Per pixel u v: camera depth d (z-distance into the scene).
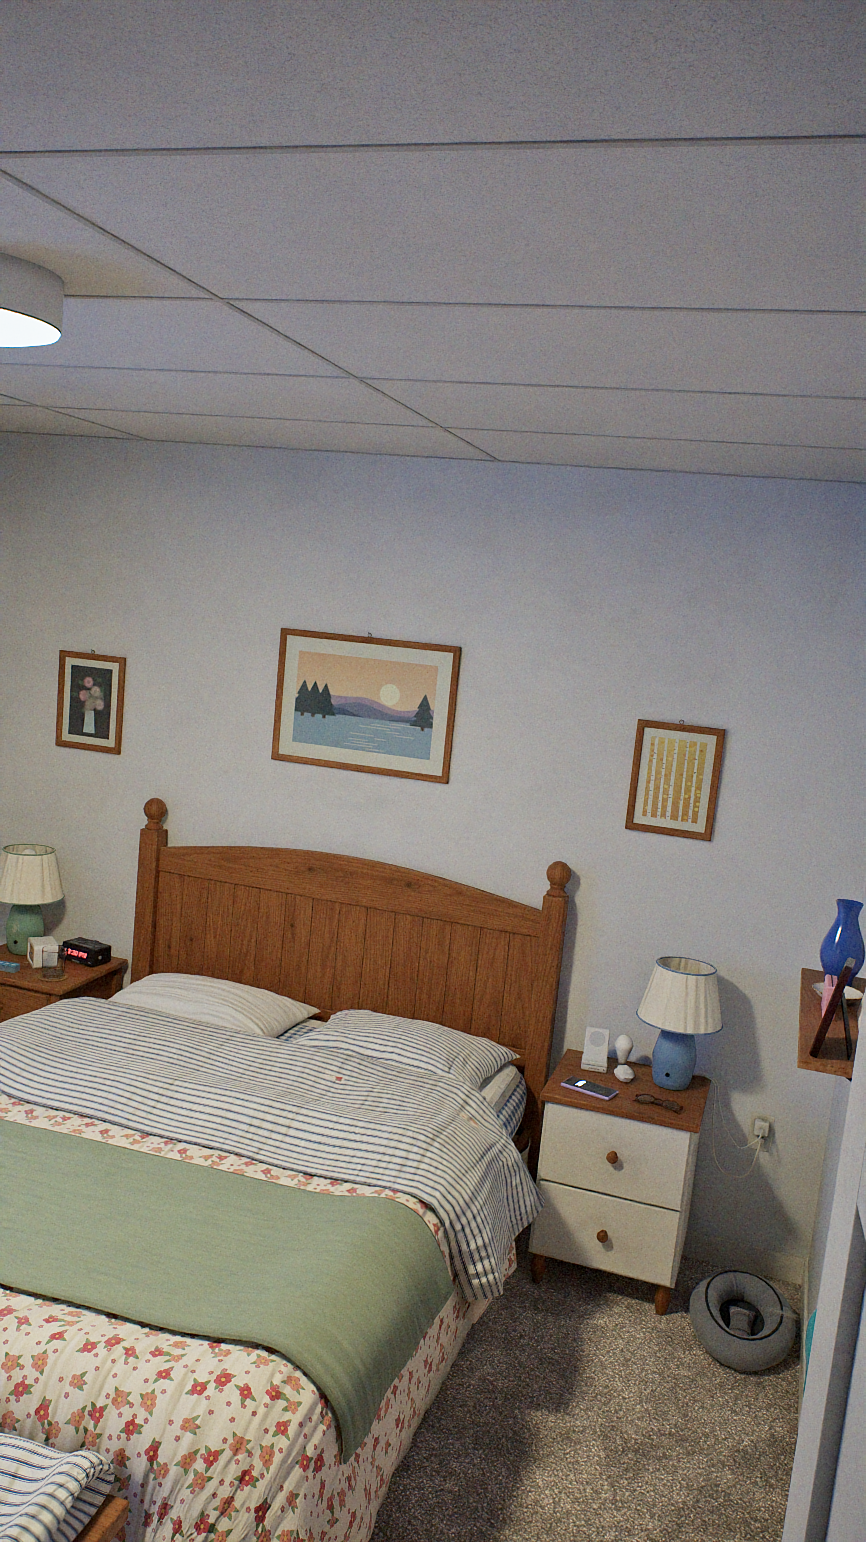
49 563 4.210
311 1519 1.978
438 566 3.786
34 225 1.642
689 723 3.602
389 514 3.817
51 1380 2.047
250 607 3.996
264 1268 2.391
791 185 1.232
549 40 0.973
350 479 3.844
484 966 3.812
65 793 4.288
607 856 3.719
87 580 4.172
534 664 3.726
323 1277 2.341
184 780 4.138
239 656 4.027
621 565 3.614
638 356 2.080
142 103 1.184
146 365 2.635
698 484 3.523
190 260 1.742
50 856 4.150
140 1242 2.452
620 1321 3.377
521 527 3.694
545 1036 3.746
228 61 1.070
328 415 3.104
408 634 3.839
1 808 4.377
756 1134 3.633
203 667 4.071
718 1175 3.717
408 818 3.904
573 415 2.742
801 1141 3.630
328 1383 2.107
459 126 1.164
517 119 1.134
